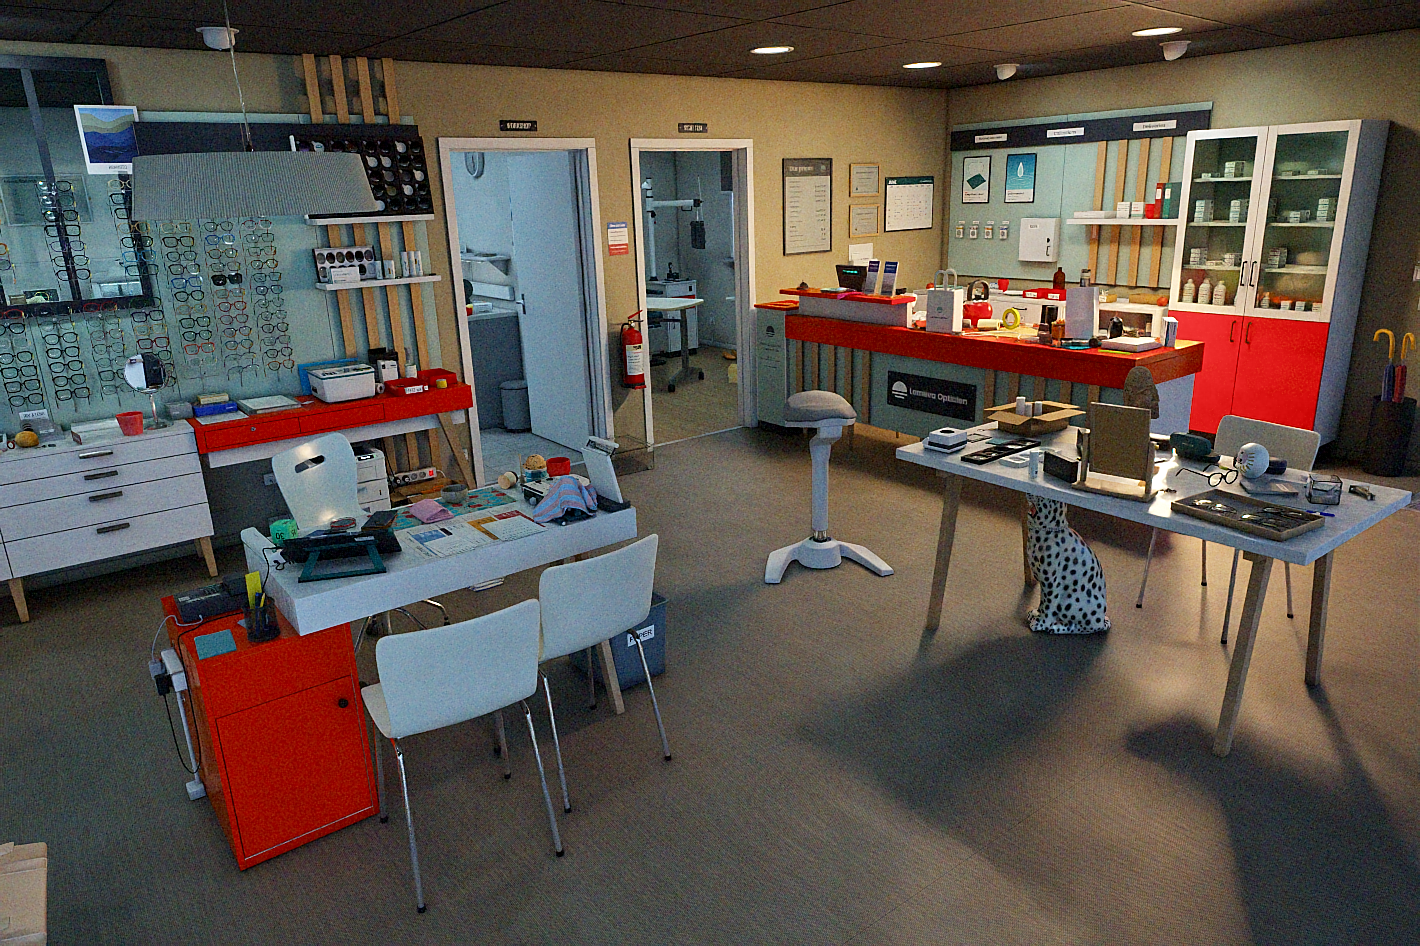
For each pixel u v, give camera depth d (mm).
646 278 10930
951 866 2499
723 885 2459
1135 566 4373
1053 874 2457
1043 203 7167
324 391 4793
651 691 2976
